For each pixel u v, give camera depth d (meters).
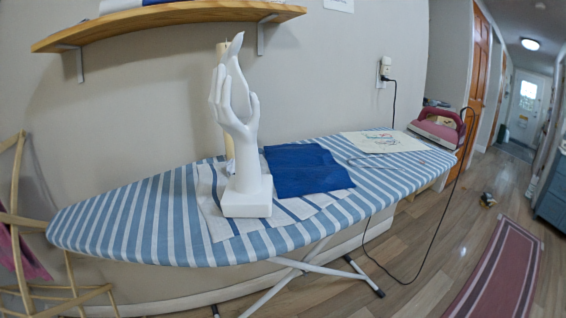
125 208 0.336
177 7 0.302
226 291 0.884
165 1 0.313
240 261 0.269
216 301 0.884
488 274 0.790
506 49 2.147
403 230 1.370
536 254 0.689
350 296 0.934
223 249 0.276
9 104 0.204
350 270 1.102
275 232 0.313
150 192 0.396
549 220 0.809
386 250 1.216
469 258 0.979
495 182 1.816
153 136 0.509
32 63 0.227
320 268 0.691
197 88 0.519
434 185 1.808
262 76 0.588
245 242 0.292
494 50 2.023
